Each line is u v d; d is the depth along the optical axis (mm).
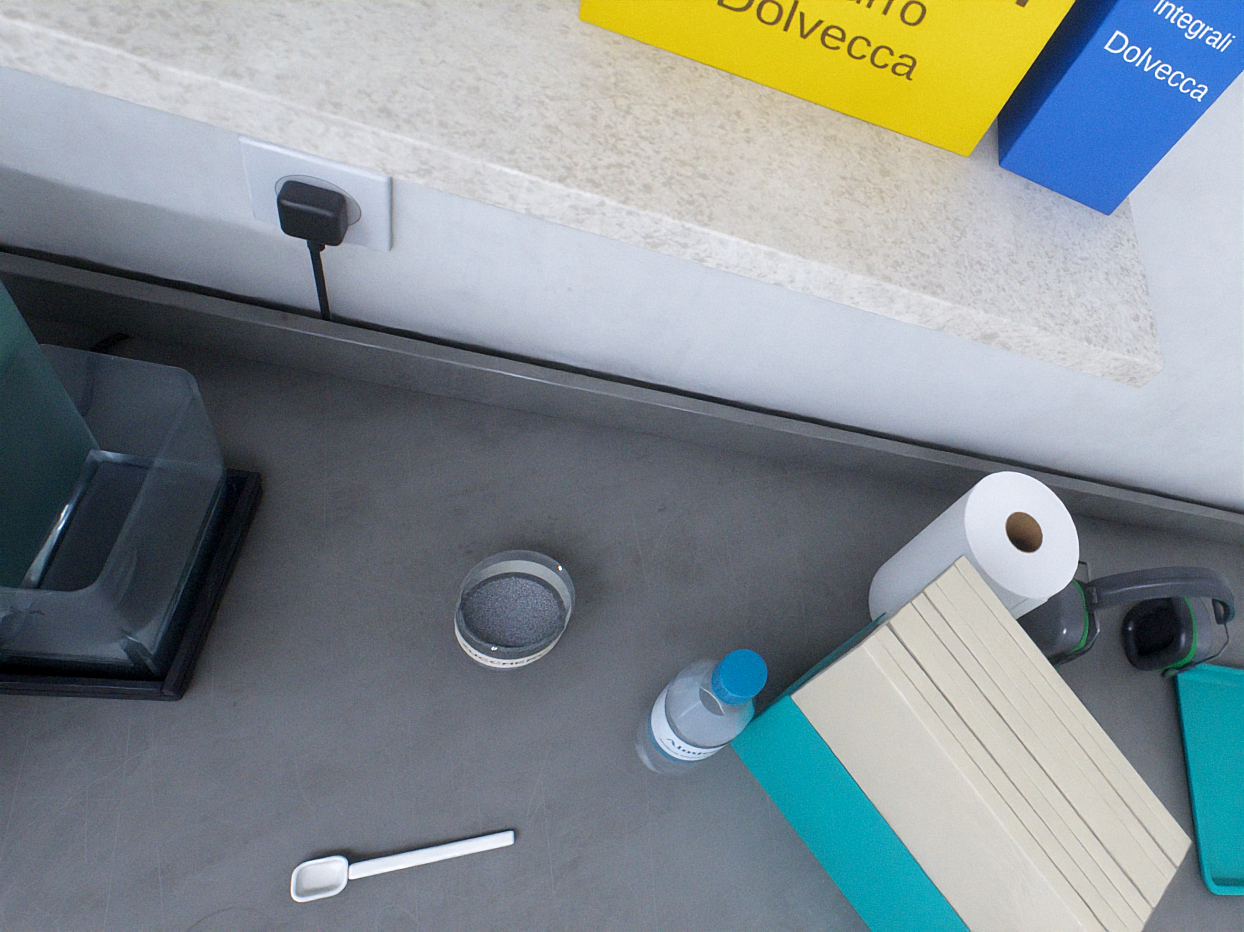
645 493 818
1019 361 863
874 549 916
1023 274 431
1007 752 545
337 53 299
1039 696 577
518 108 326
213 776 577
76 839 533
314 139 294
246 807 578
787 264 364
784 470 906
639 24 366
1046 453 1036
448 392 762
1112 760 582
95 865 531
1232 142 635
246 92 277
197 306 650
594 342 789
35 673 539
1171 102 430
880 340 816
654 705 661
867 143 418
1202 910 909
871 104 416
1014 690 569
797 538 876
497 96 324
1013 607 746
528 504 760
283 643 629
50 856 524
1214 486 1150
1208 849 946
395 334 760
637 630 756
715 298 747
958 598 581
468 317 747
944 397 911
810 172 389
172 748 573
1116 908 532
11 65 264
